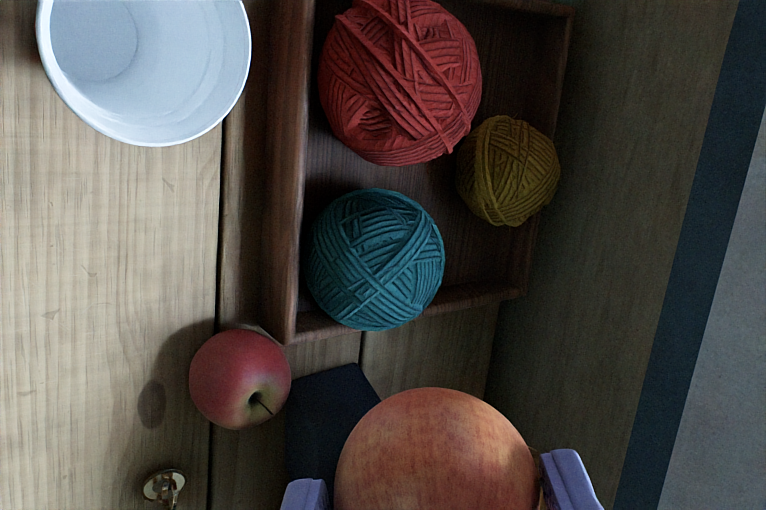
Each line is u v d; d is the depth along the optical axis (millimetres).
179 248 387
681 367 476
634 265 500
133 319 382
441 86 344
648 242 489
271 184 399
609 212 513
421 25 346
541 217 569
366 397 476
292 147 373
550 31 491
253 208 410
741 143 429
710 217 450
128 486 412
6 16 302
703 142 449
